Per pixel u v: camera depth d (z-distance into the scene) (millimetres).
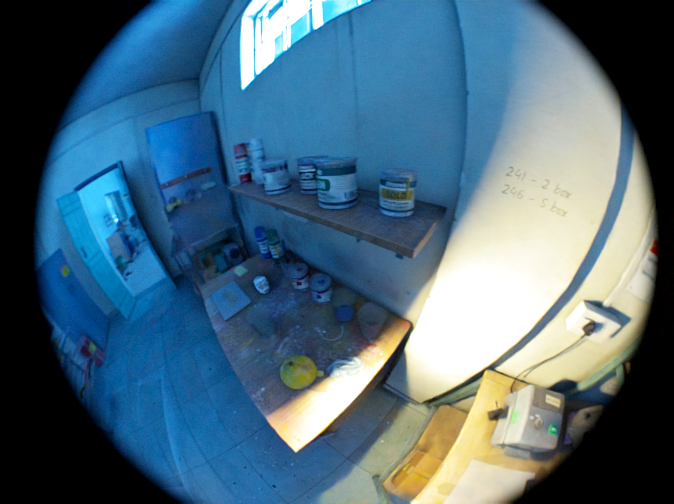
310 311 711
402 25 195
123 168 1027
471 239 301
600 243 118
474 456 174
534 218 195
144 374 718
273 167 492
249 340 575
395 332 602
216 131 1333
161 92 997
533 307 234
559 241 167
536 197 181
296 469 469
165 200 1073
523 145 164
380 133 404
